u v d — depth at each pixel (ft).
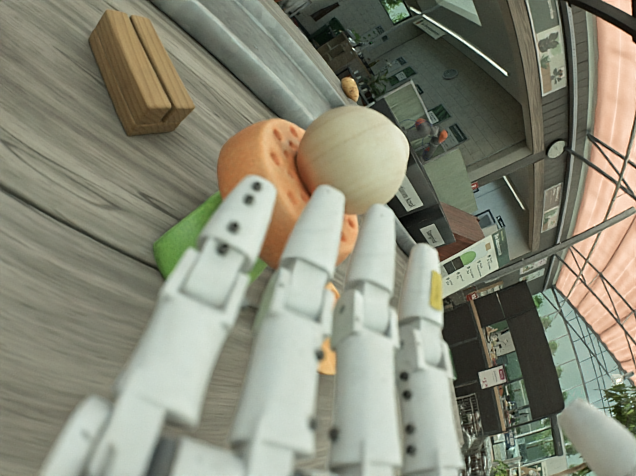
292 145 0.411
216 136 0.704
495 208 23.742
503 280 24.532
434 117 16.768
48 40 0.316
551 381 8.220
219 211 0.206
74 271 0.309
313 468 0.519
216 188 0.635
